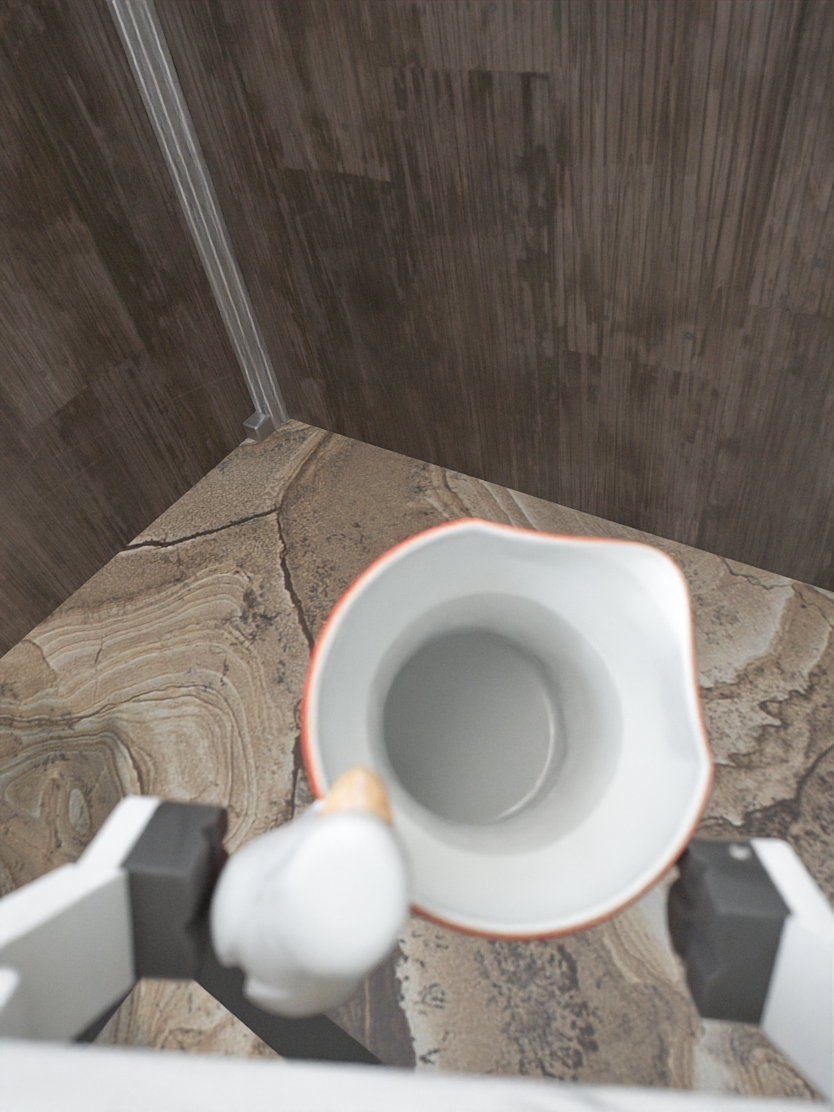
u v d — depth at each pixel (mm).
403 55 389
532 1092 60
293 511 597
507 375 501
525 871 119
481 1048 335
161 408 582
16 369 476
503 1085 61
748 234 355
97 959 93
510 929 102
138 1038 358
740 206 348
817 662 441
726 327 393
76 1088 58
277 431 673
